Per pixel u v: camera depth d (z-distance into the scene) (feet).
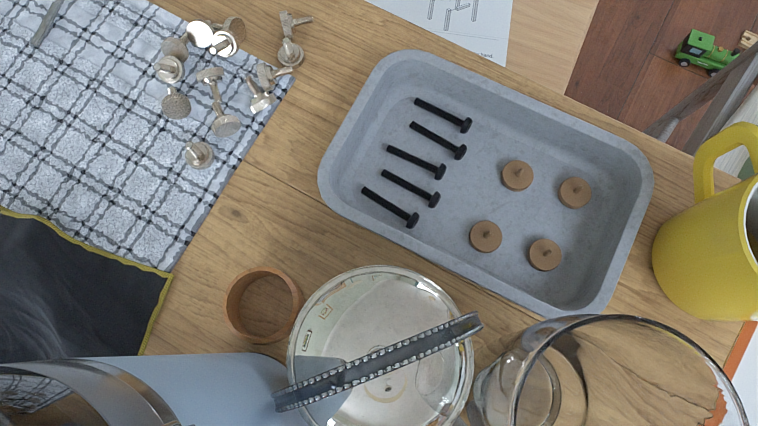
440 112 1.201
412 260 1.149
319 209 1.182
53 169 1.201
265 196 1.192
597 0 2.380
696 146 2.369
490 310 1.119
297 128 1.234
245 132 1.217
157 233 1.159
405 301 0.800
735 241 0.848
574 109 1.236
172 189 1.185
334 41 1.292
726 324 1.104
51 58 1.276
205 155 1.171
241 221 1.178
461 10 2.369
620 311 1.114
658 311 1.113
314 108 1.247
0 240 1.082
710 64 3.884
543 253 1.112
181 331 1.117
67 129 1.227
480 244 1.122
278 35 1.299
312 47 1.289
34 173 1.200
